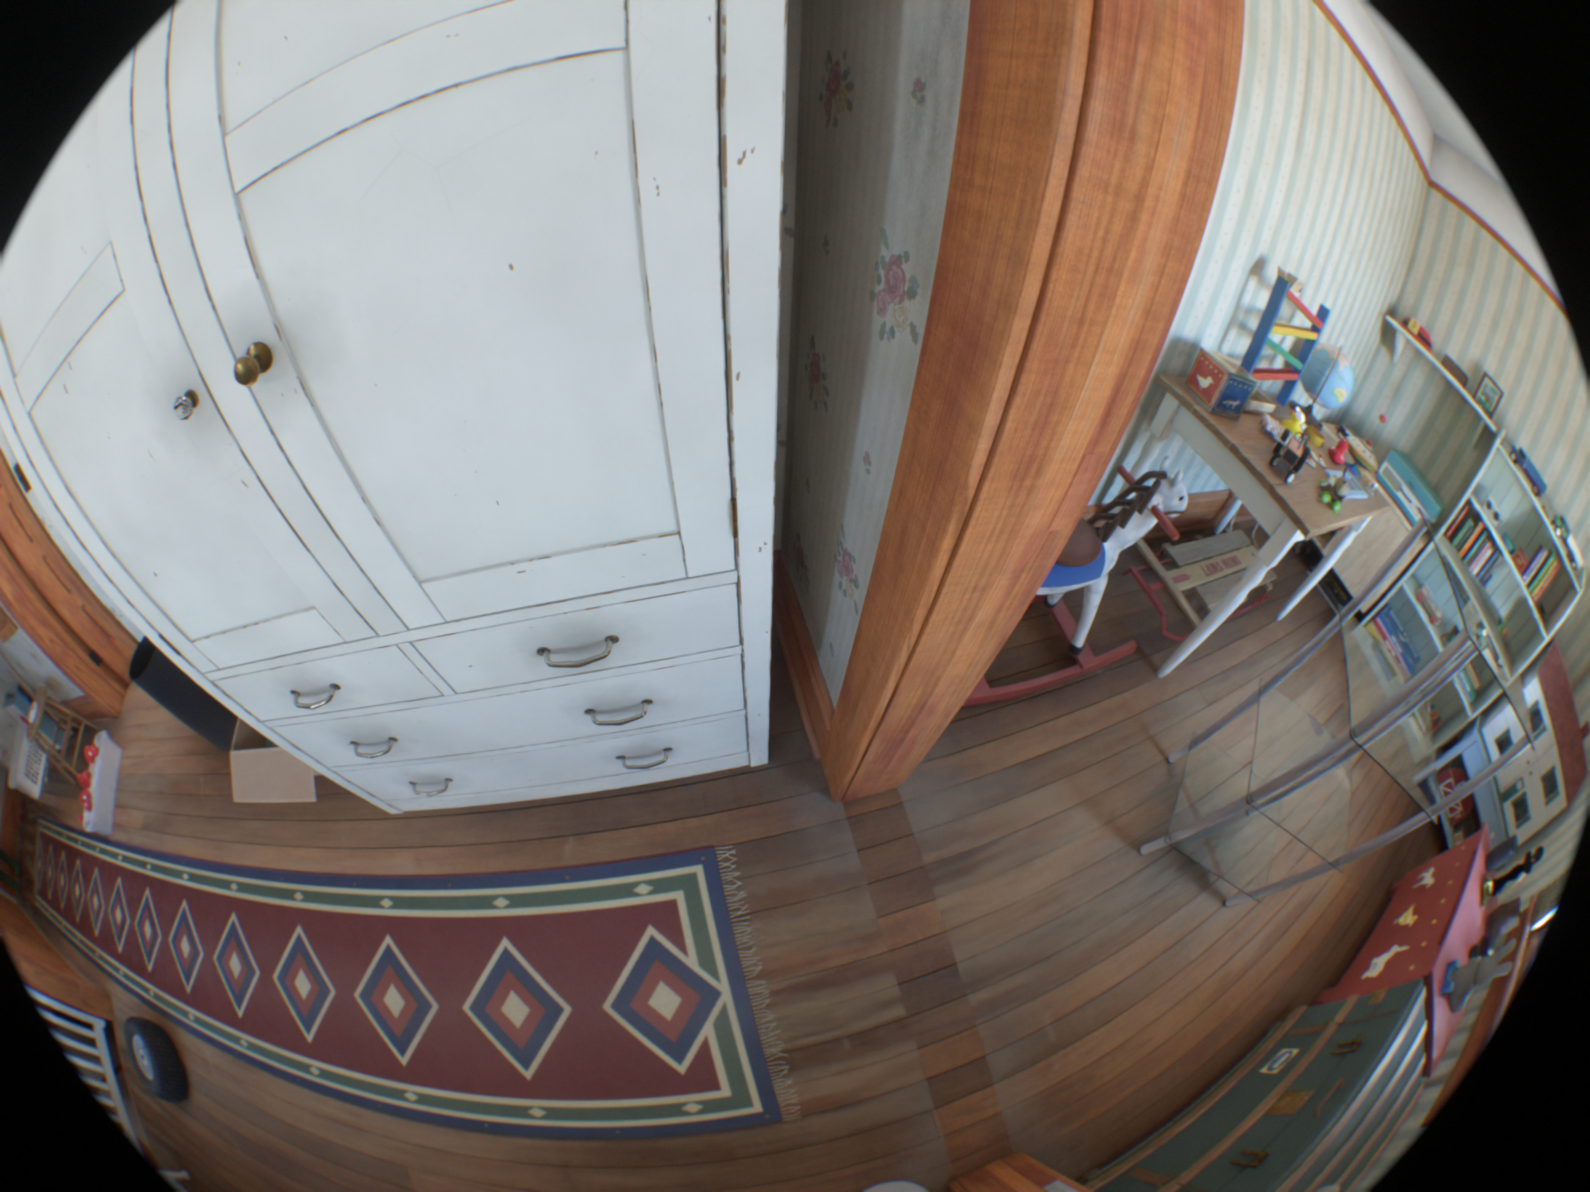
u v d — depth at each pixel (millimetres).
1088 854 1040
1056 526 481
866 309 553
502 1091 665
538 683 734
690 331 390
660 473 506
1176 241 239
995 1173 522
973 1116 666
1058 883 1003
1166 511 993
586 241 311
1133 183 205
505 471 452
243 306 220
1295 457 778
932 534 481
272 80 93
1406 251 583
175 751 1004
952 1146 621
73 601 738
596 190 282
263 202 171
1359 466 928
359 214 225
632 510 534
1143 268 258
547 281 327
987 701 1291
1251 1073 469
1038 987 850
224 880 795
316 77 116
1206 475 1553
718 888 1021
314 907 844
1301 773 568
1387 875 735
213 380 247
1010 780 1178
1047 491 435
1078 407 359
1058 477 422
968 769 1201
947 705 803
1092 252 249
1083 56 140
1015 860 1050
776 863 1065
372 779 887
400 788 945
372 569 481
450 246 277
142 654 774
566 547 550
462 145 220
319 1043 601
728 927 967
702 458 497
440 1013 759
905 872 1069
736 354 414
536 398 404
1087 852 1044
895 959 923
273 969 688
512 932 917
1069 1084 677
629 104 235
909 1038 806
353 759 803
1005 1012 824
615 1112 677
